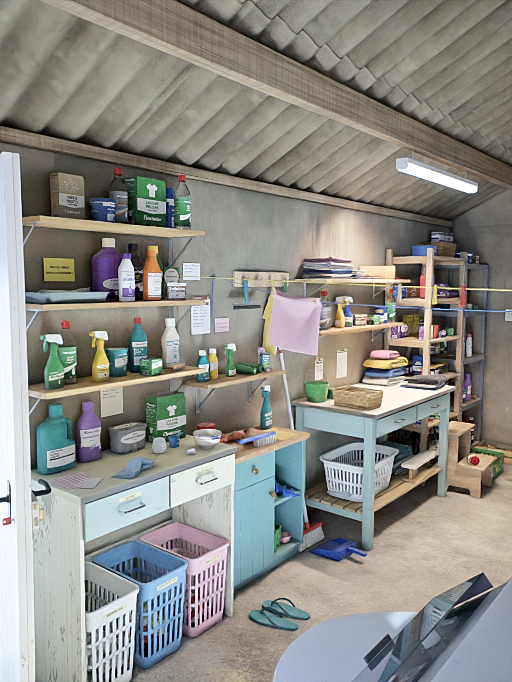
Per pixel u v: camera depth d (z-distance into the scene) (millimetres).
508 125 4291
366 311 4819
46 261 2570
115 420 2921
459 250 6014
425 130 3683
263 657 2722
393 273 4603
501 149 4672
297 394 4133
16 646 1735
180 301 2882
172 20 2056
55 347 2450
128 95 2541
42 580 2476
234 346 3414
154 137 2825
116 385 2618
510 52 3282
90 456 2693
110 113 2616
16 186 1574
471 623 1125
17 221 1582
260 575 3460
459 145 4123
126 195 2747
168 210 2989
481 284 5903
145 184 2807
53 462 2520
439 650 1077
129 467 2574
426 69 3185
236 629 2934
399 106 3468
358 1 2464
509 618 1118
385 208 4901
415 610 3116
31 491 1749
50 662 2480
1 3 1881
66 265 2646
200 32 2162
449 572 3522
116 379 2695
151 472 2551
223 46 2258
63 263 2634
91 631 2369
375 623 1337
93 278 2682
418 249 4894
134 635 2737
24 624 1690
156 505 2556
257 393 3782
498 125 4186
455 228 6023
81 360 2745
